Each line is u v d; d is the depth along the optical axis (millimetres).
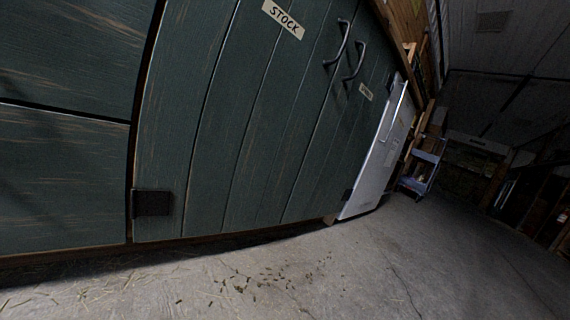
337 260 615
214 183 355
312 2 325
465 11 2297
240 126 346
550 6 1566
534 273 1030
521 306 575
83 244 221
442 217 1949
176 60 228
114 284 265
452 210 2877
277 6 285
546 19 1719
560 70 2246
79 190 200
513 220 4103
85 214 213
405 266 686
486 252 1179
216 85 284
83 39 152
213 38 247
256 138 382
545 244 2593
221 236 514
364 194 953
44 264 231
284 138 432
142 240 288
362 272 581
